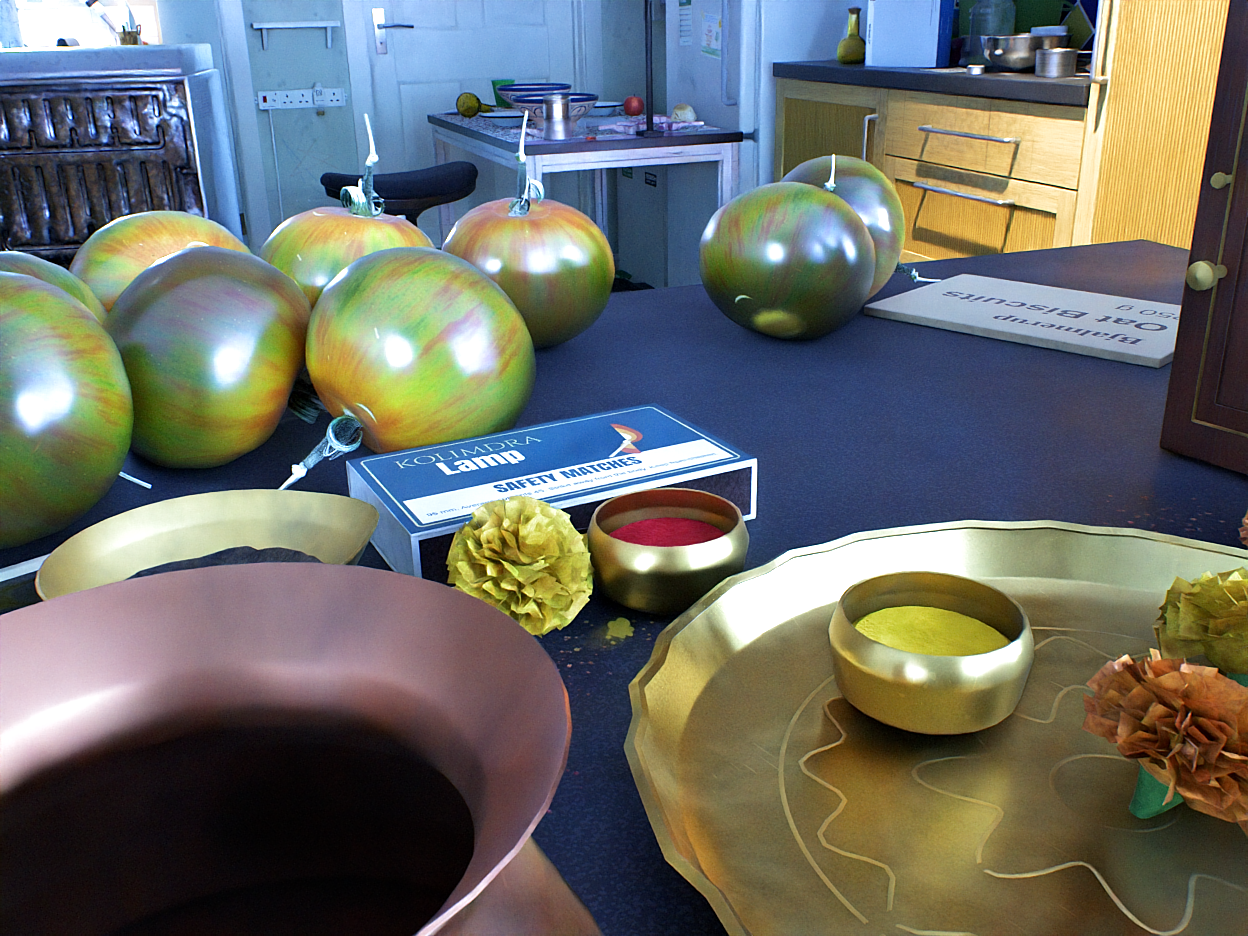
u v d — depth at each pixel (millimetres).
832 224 517
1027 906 204
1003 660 238
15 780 131
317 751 155
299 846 171
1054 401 464
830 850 218
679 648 264
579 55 4644
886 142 2858
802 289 519
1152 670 222
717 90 3527
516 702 125
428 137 4603
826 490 384
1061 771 239
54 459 327
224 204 4392
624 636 296
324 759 157
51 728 134
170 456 393
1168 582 302
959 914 202
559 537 298
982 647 255
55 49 3917
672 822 212
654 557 292
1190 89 1976
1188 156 2000
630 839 224
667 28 3819
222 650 144
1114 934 197
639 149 3152
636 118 3681
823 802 231
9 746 131
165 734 142
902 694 239
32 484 325
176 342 379
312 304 489
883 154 2878
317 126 4359
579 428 385
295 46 4241
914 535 313
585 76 4634
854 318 593
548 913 123
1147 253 728
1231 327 377
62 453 328
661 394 483
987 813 227
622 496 324
